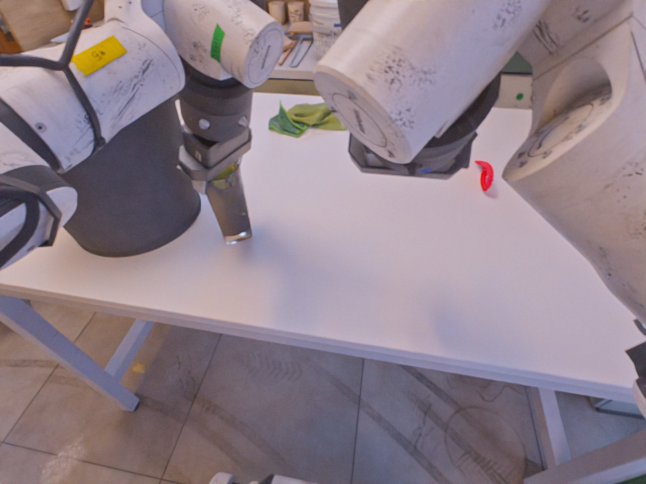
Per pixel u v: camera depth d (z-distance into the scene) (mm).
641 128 137
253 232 652
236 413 1208
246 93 382
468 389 1247
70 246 637
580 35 158
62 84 225
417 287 556
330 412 1204
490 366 469
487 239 626
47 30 1522
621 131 137
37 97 216
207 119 392
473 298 539
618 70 139
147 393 1262
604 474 736
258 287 563
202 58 334
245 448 1132
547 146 166
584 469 782
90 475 1088
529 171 162
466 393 1237
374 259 599
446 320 514
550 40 173
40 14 1483
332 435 1153
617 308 521
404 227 652
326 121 917
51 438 1164
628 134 137
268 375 1299
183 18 311
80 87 228
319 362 1330
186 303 545
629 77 134
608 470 713
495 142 853
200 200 710
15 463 1114
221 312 532
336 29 1187
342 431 1161
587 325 502
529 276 566
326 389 1258
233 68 321
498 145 843
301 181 759
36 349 1392
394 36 135
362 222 664
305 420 1187
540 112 190
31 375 1317
